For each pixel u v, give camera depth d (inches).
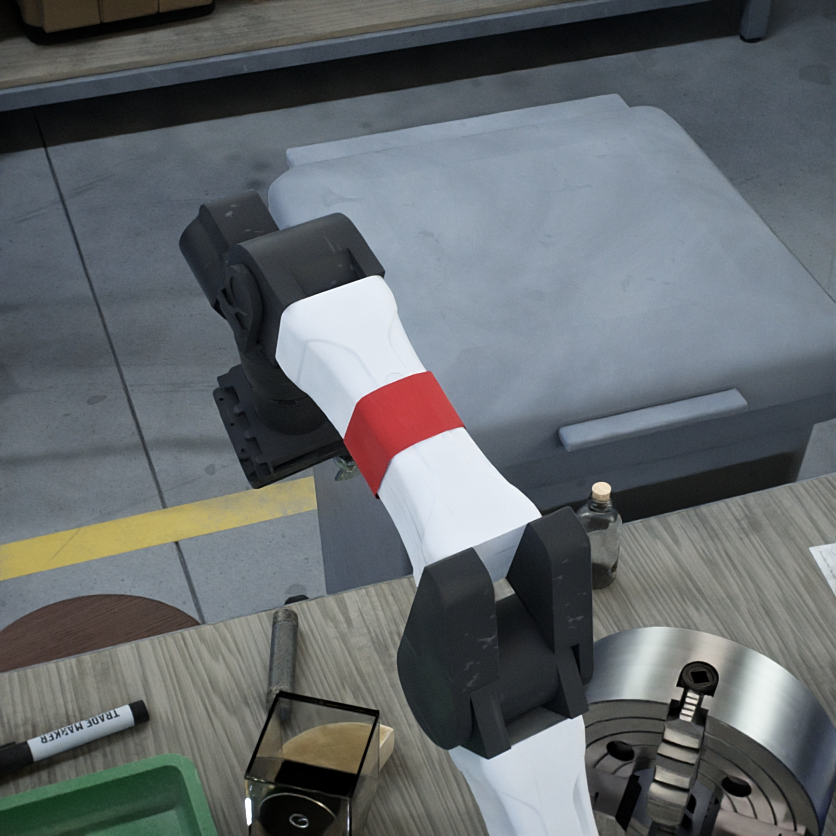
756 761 43.47
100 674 54.17
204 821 48.28
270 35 137.84
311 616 56.20
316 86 145.75
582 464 62.57
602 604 56.78
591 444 60.27
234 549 103.05
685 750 43.64
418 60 149.46
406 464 35.74
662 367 61.71
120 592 100.21
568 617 35.86
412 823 49.98
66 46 135.99
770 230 68.88
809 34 154.08
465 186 69.85
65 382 114.95
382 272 38.51
